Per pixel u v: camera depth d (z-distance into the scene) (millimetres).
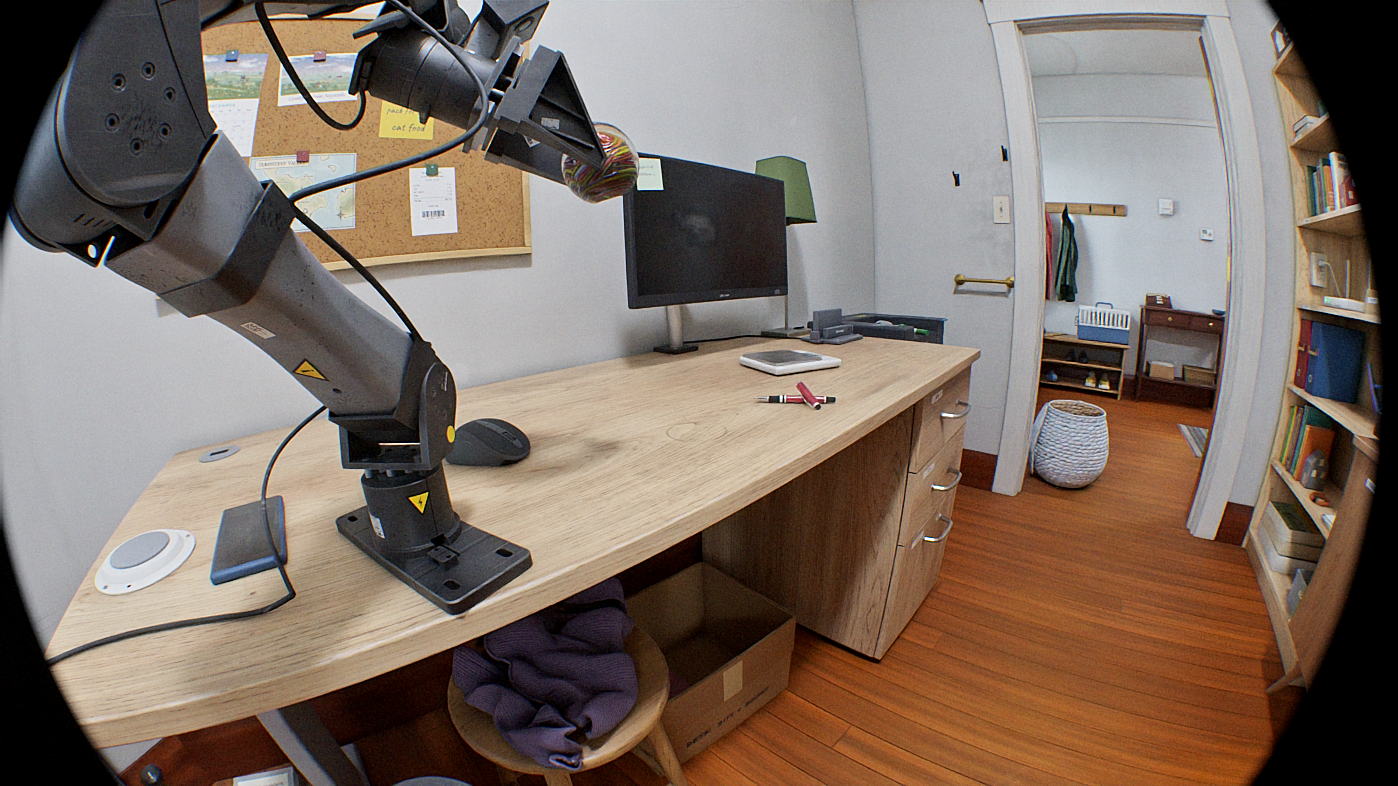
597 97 978
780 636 873
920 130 1727
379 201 696
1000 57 1354
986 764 626
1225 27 590
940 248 1803
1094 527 1357
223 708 136
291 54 507
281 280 154
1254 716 349
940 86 1599
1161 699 573
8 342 207
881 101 1816
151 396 453
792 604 1148
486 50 293
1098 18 1003
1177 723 487
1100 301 3084
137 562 197
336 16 536
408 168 720
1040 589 1120
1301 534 571
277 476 429
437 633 236
